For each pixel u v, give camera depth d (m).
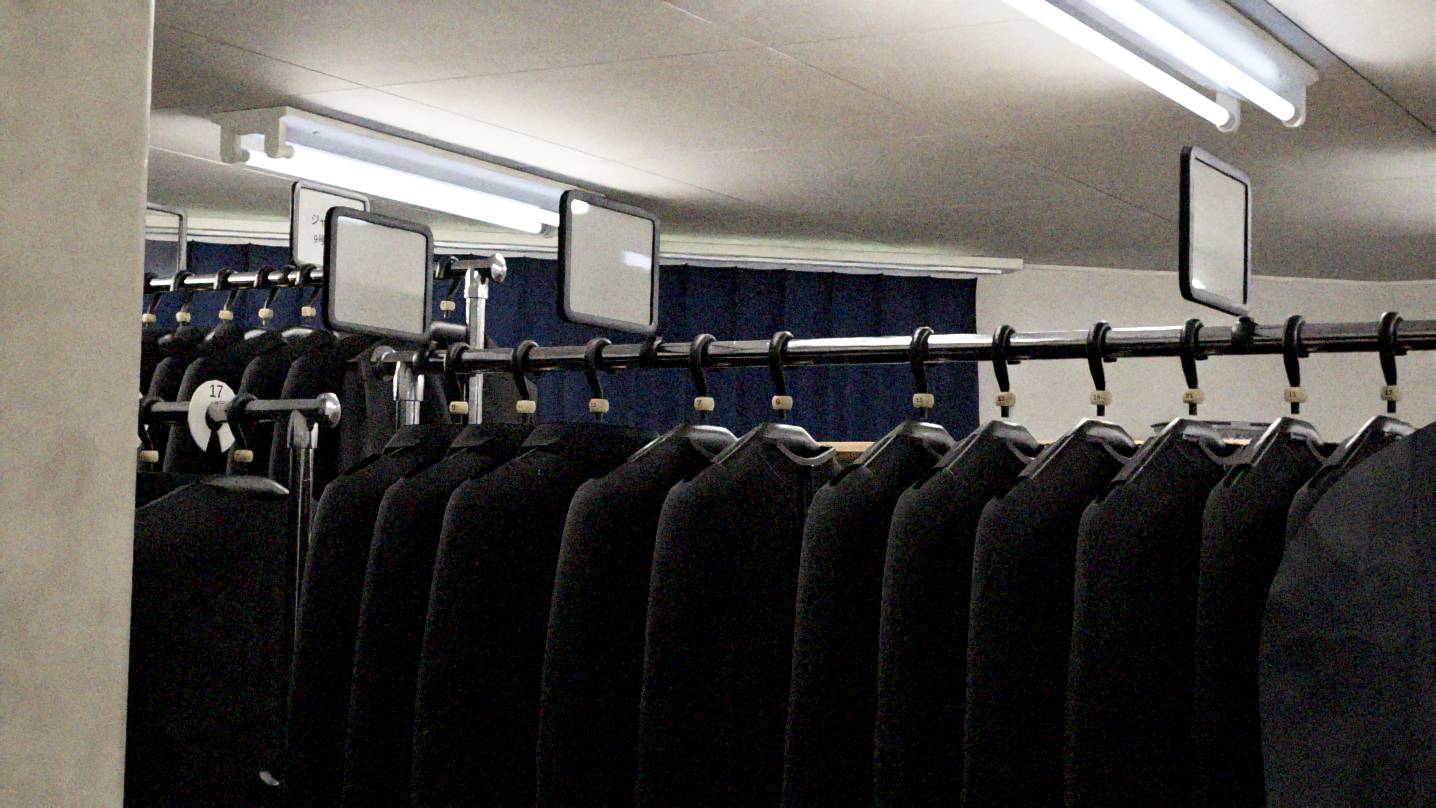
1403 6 3.923
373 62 4.563
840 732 1.944
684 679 2.012
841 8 4.028
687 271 7.118
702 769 2.036
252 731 2.493
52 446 0.112
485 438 2.291
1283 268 7.355
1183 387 7.484
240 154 5.111
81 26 0.114
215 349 3.134
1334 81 4.535
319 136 5.178
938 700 1.906
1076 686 1.785
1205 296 1.894
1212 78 4.262
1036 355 2.098
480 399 3.122
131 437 0.117
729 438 2.303
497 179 5.757
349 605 2.209
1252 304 7.549
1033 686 1.867
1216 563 1.769
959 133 5.174
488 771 2.126
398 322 2.404
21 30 0.111
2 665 0.109
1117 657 1.797
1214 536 1.779
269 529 2.519
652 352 2.293
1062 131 5.122
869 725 1.976
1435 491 1.824
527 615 2.183
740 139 5.309
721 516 2.060
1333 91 4.630
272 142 5.038
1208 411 7.497
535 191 5.916
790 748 1.907
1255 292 7.554
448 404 3.182
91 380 0.115
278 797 2.458
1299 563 1.705
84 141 0.114
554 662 2.038
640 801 1.986
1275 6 3.943
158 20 4.240
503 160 5.666
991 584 1.840
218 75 4.723
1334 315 7.606
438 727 2.090
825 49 4.354
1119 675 1.796
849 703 1.949
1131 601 1.812
